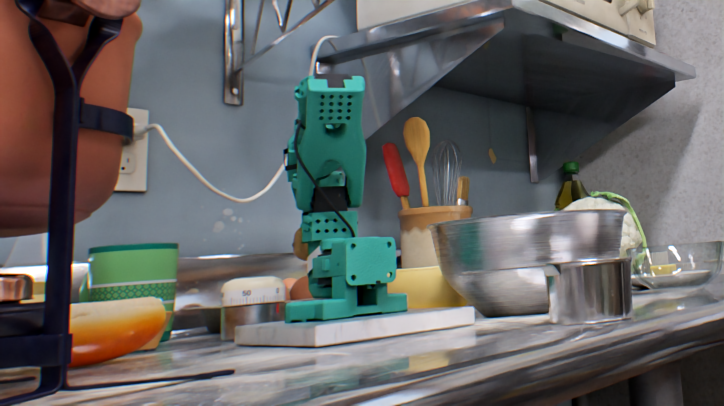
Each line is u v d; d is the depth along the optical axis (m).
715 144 1.866
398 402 0.407
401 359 0.509
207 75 1.228
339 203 0.823
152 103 1.144
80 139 0.454
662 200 1.912
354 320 0.684
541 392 0.513
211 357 0.642
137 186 1.099
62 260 0.416
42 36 0.429
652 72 1.718
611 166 1.990
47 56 0.433
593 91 1.863
